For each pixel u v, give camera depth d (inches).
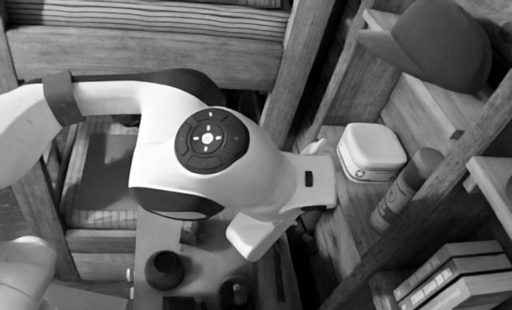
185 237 39.74
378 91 35.22
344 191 32.51
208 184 13.89
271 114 44.17
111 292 70.31
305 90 54.55
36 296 26.39
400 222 24.37
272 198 16.59
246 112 77.54
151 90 17.33
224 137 13.59
